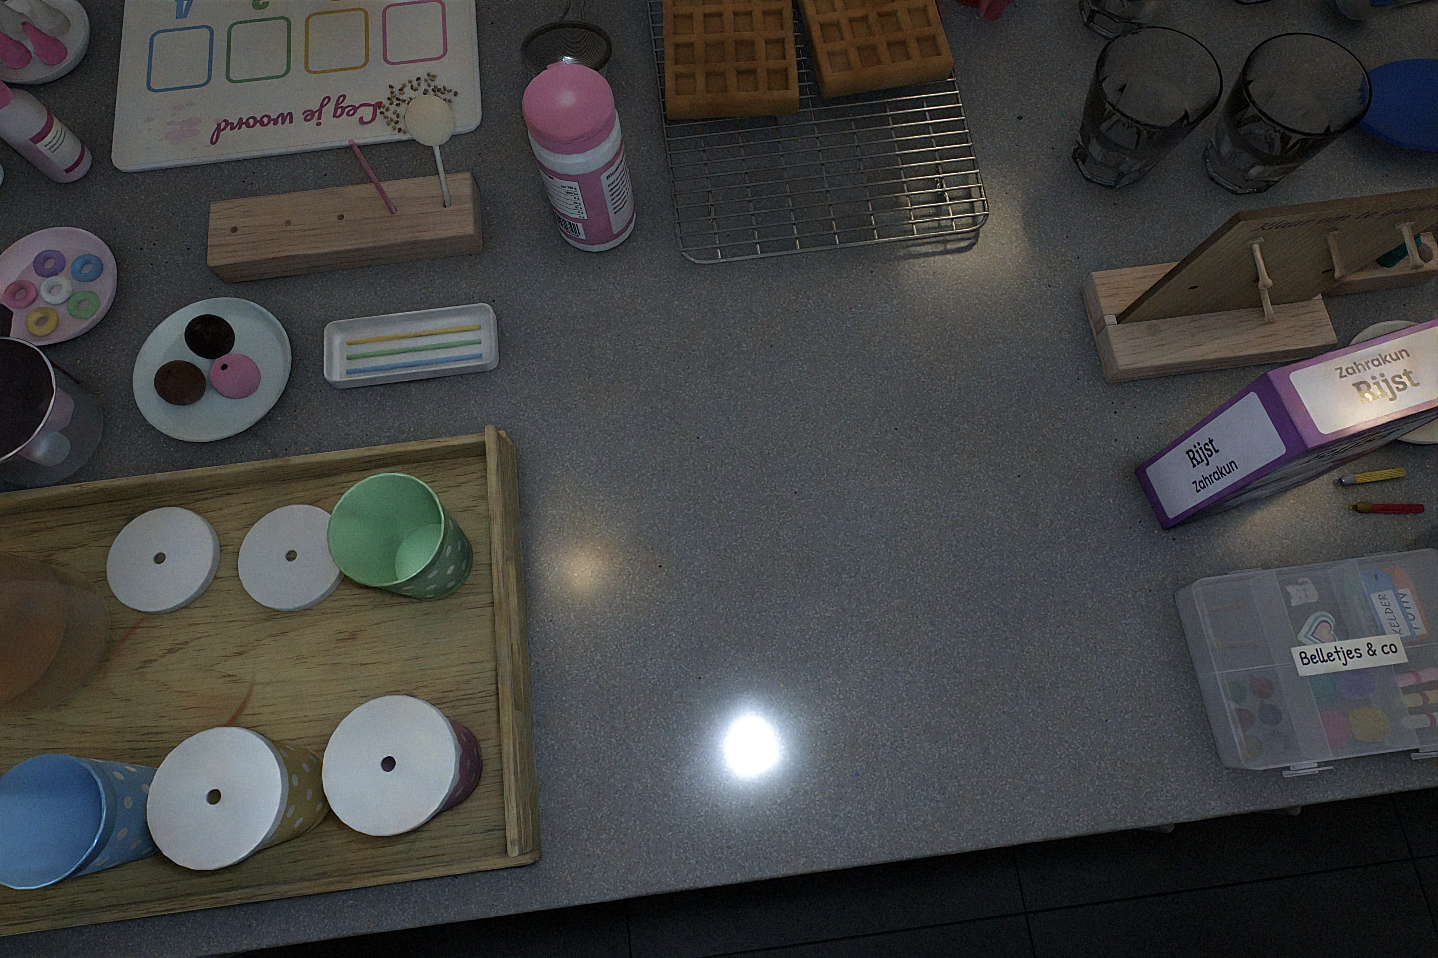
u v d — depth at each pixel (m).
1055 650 0.614
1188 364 0.655
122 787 0.523
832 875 1.412
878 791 0.589
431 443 0.630
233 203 0.697
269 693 0.608
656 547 0.640
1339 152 0.729
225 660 0.615
